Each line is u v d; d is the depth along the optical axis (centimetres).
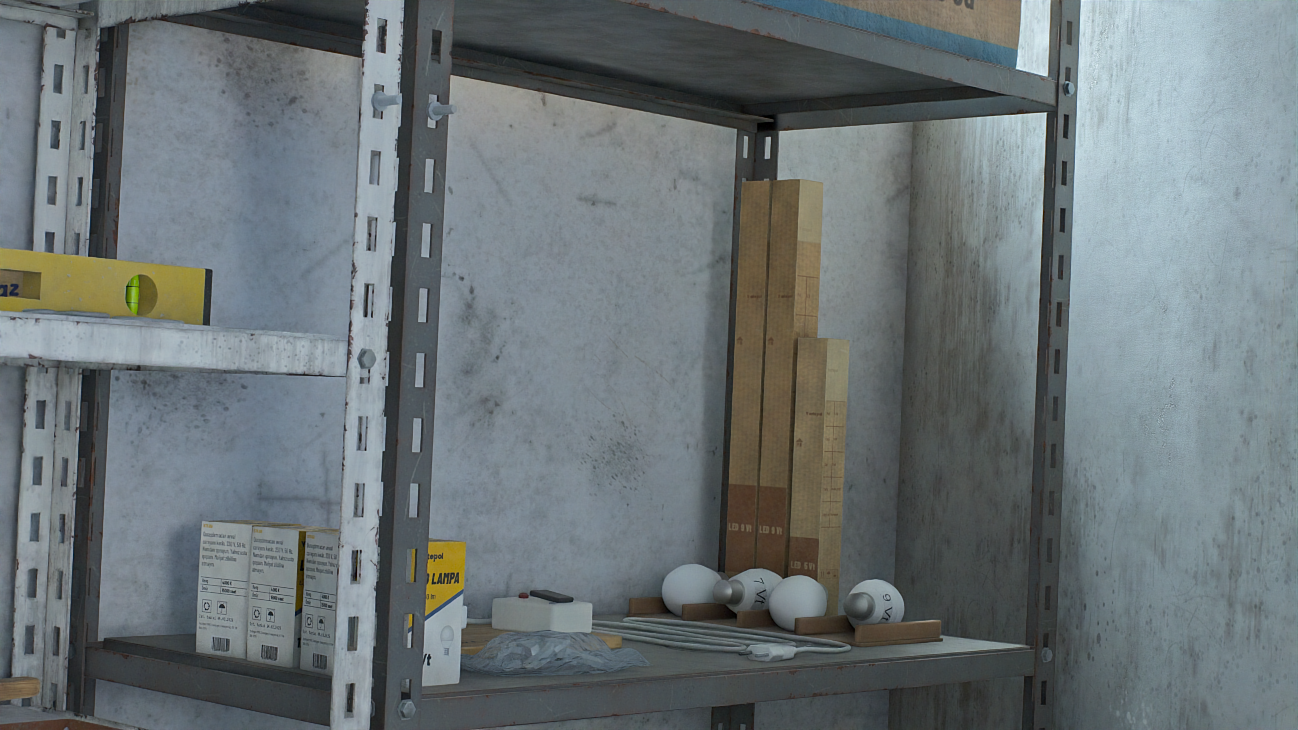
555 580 250.1
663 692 192.8
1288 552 206.9
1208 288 223.0
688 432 265.9
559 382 250.1
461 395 239.5
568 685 185.0
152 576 211.1
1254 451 213.4
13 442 200.1
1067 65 237.4
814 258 255.3
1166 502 228.8
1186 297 227.1
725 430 265.8
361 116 167.4
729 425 266.3
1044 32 261.1
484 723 177.6
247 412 219.0
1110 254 243.0
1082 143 250.6
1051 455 238.8
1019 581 260.2
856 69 236.3
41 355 148.0
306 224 224.0
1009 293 266.7
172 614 212.8
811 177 282.1
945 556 280.5
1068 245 237.9
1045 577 235.5
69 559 196.8
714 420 269.3
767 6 202.5
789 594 234.9
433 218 172.7
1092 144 248.3
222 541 193.7
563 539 250.9
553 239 249.2
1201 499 222.2
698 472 267.3
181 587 213.5
